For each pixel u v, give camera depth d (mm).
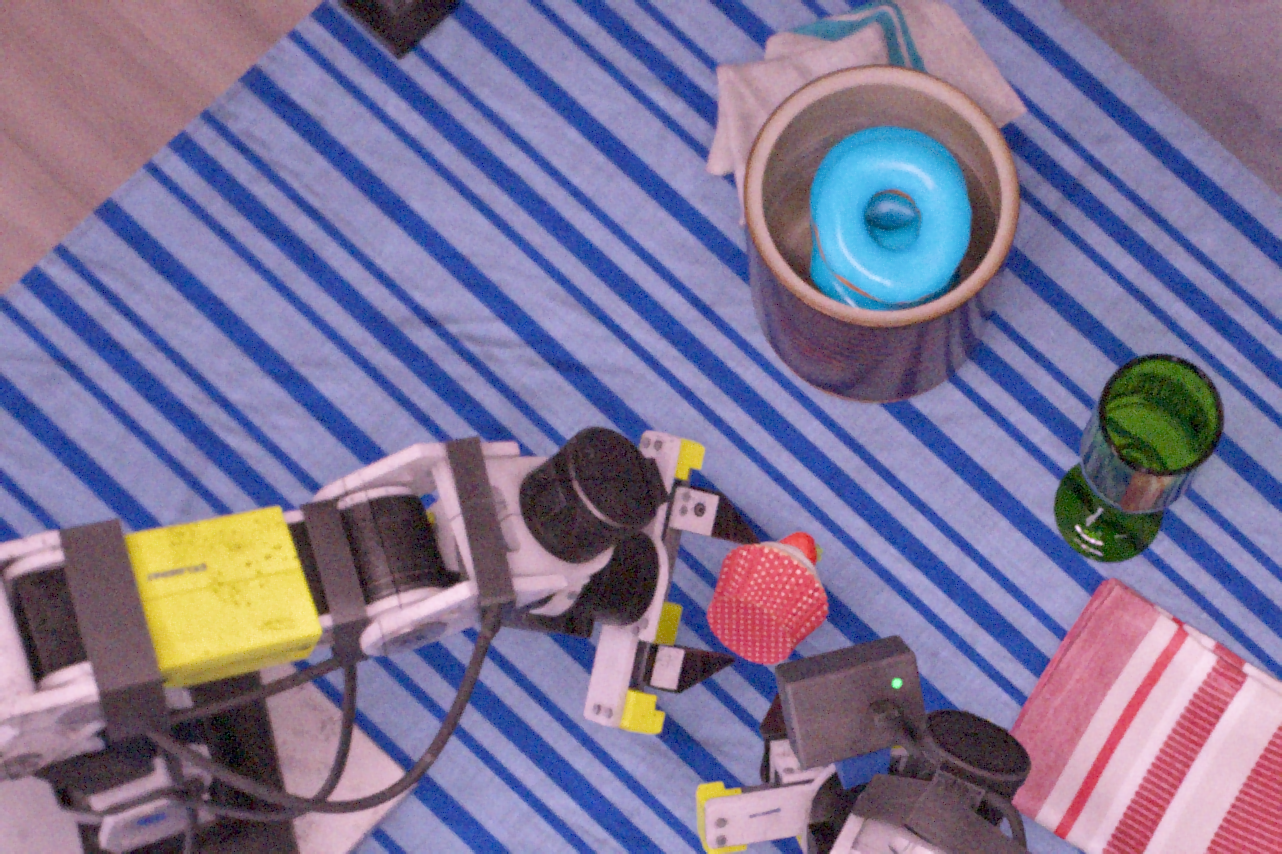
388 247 1355
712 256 1370
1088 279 1387
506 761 1299
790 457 1349
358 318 1344
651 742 1308
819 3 1409
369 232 1355
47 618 892
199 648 915
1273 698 1326
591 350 1352
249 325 1338
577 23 1393
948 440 1359
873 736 981
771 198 1300
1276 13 1242
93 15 2116
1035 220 1392
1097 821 1307
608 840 1295
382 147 1367
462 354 1345
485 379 1343
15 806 1258
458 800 1292
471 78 1380
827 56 1361
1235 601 1354
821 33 1389
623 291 1361
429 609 956
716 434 1348
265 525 947
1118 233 1395
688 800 1303
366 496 968
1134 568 1353
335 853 1267
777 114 1219
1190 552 1358
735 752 1311
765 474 1346
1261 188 1409
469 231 1361
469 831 1289
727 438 1348
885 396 1329
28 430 1314
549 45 1389
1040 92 1410
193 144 1357
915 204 1202
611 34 1394
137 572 914
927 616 1337
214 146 1358
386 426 1333
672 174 1379
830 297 1258
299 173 1359
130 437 1319
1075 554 1352
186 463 1318
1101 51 1419
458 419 1337
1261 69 1302
